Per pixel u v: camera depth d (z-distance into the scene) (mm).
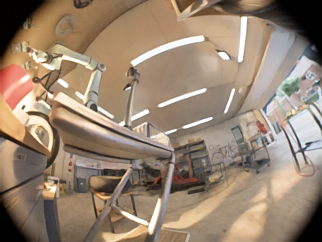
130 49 819
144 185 2368
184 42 755
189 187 1965
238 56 735
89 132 137
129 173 610
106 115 2220
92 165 1804
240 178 1004
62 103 76
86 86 1137
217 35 502
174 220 557
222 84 1623
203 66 1224
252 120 2782
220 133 3673
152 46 845
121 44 684
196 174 3298
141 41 725
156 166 2621
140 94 1829
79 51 372
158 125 3294
